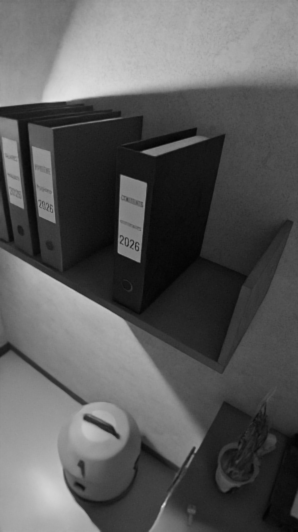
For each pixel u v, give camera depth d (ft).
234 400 3.303
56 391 5.774
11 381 5.814
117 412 4.099
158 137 1.865
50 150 1.857
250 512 2.392
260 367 2.912
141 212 1.671
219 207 2.453
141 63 2.289
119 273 1.983
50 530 3.881
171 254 2.140
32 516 3.996
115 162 2.393
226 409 3.216
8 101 3.268
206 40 1.975
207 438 2.932
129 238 1.801
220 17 1.864
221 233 2.541
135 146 1.698
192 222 2.265
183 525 2.279
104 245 2.685
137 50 2.259
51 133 1.793
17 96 3.160
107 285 2.276
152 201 1.623
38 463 4.647
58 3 2.425
